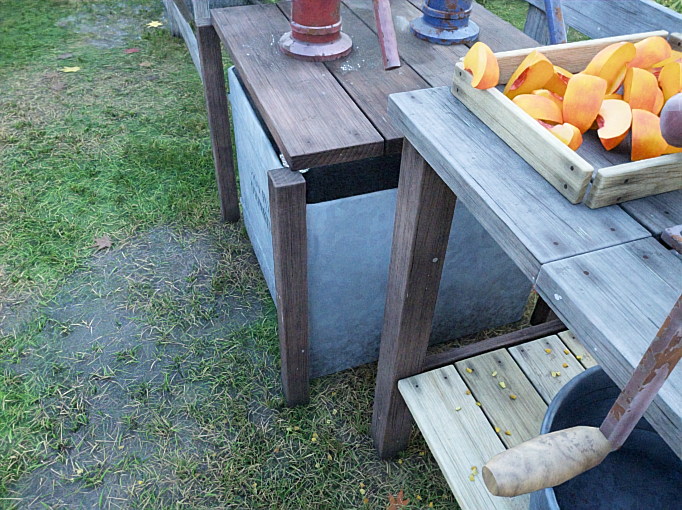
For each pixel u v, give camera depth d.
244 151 1.437
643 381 0.356
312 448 1.205
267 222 1.336
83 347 1.389
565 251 0.502
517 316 1.470
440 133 0.648
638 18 1.435
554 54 0.741
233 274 1.593
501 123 0.633
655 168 0.538
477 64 0.650
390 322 0.946
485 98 0.651
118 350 1.385
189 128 2.153
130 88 2.401
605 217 0.539
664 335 0.331
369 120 0.983
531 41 1.247
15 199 1.824
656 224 0.533
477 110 0.672
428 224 0.779
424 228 0.782
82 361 1.358
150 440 1.210
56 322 1.446
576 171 0.536
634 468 0.882
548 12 0.939
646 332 0.434
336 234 1.066
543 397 0.986
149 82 2.444
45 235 1.696
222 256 1.624
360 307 1.228
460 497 0.851
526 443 0.394
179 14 2.042
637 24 1.442
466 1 1.200
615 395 0.832
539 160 0.584
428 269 0.841
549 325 1.134
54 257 1.625
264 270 1.552
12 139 2.087
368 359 1.364
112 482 1.141
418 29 1.245
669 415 0.389
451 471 0.880
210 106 1.492
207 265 1.614
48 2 3.153
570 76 0.688
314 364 1.303
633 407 0.376
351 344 1.302
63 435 1.215
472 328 1.433
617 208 0.550
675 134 0.530
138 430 1.227
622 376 0.424
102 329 1.432
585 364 1.038
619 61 0.669
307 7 1.101
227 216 1.737
